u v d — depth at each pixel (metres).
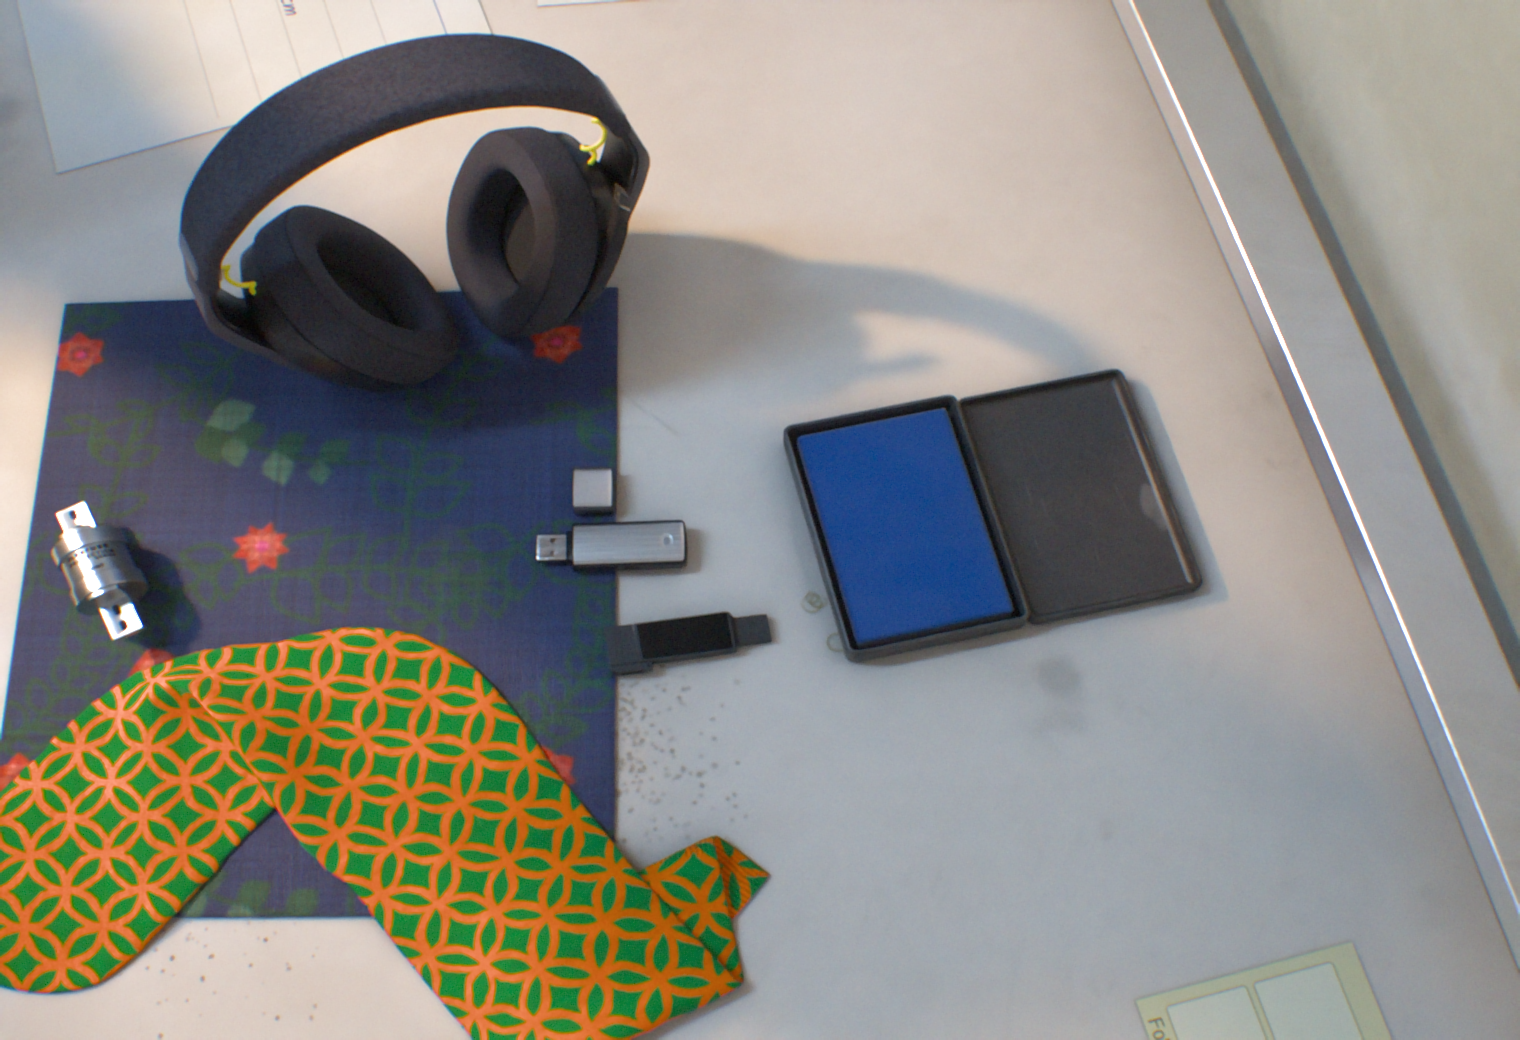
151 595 0.665
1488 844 0.538
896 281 0.719
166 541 0.674
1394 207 0.582
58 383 0.703
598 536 0.662
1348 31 0.582
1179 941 0.610
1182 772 0.635
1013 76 0.760
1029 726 0.643
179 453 0.689
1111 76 0.759
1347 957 0.606
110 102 0.760
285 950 0.613
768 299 0.716
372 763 0.635
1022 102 0.754
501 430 0.691
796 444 0.685
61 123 0.756
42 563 0.671
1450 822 0.626
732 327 0.711
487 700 0.645
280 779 0.620
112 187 0.743
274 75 0.764
